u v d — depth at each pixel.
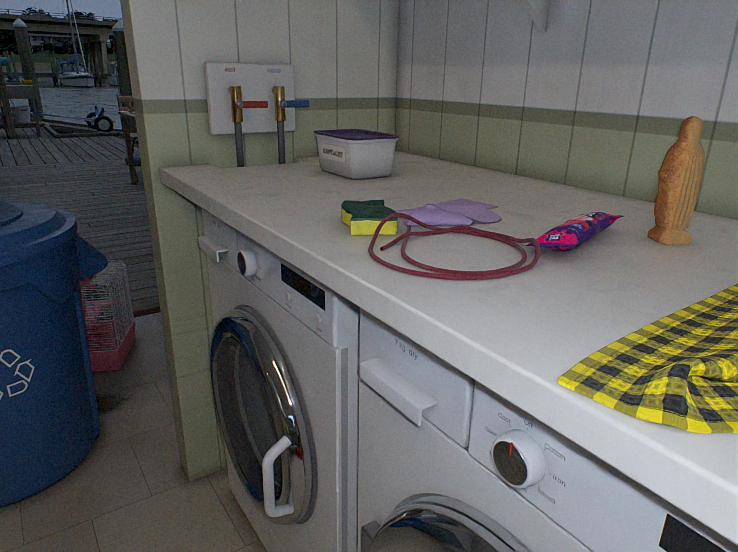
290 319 0.929
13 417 1.390
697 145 0.704
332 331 0.797
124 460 1.641
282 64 1.326
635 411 0.363
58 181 5.652
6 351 1.333
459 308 0.527
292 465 0.941
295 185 1.084
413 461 0.685
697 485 0.318
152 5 1.147
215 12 1.221
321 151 1.220
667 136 0.955
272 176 1.172
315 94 1.417
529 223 0.836
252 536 1.381
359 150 1.120
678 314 0.514
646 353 0.441
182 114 1.246
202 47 1.228
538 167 1.196
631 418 0.361
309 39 1.363
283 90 1.307
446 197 1.003
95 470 1.598
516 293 0.566
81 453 1.610
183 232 1.330
